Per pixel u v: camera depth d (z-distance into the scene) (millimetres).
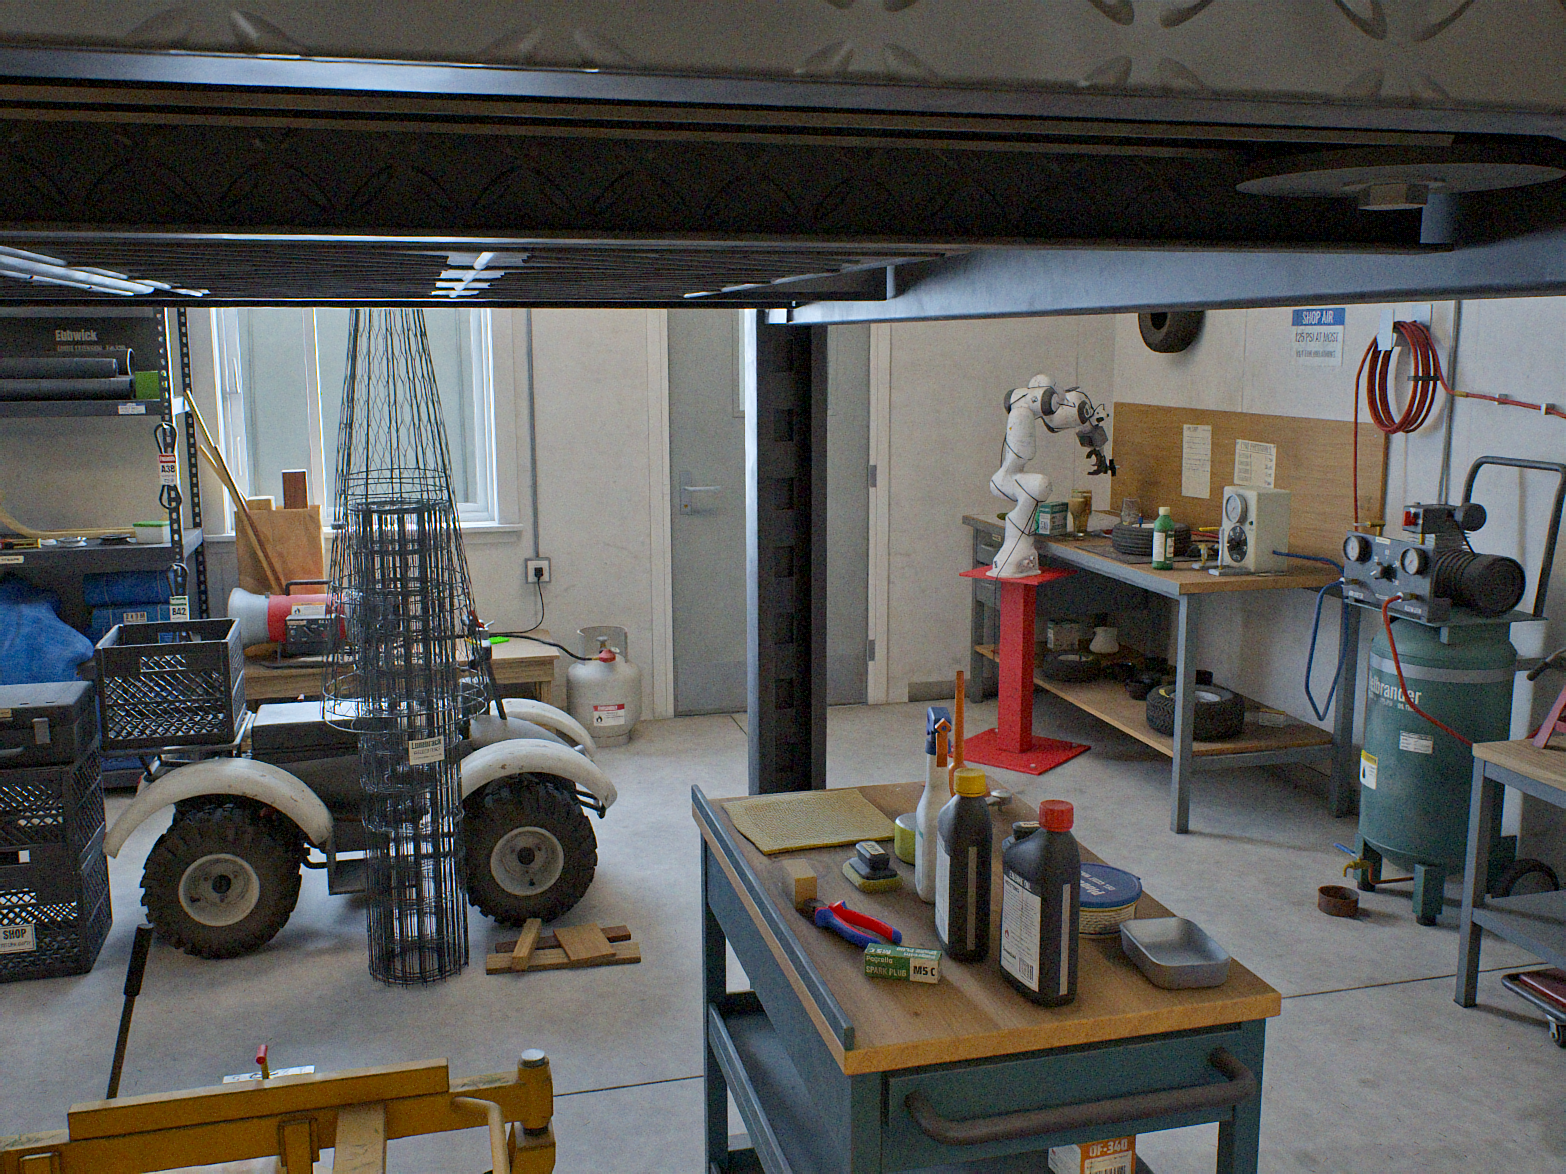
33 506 5343
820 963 1751
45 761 3560
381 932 3637
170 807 4957
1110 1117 1529
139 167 672
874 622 6262
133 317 5201
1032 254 1392
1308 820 4782
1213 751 4686
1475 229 813
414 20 253
